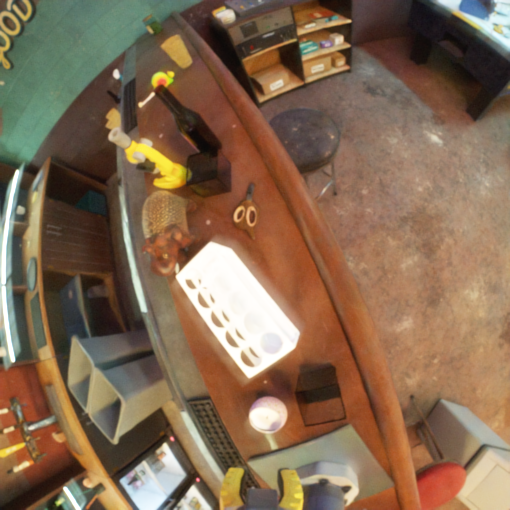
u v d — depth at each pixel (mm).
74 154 1668
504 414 678
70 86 1013
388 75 1396
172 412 1586
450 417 755
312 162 757
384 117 1380
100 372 792
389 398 291
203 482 1380
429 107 1251
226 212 463
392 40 1405
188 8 881
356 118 1453
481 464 340
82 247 1609
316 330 375
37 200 1280
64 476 614
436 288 1135
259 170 454
